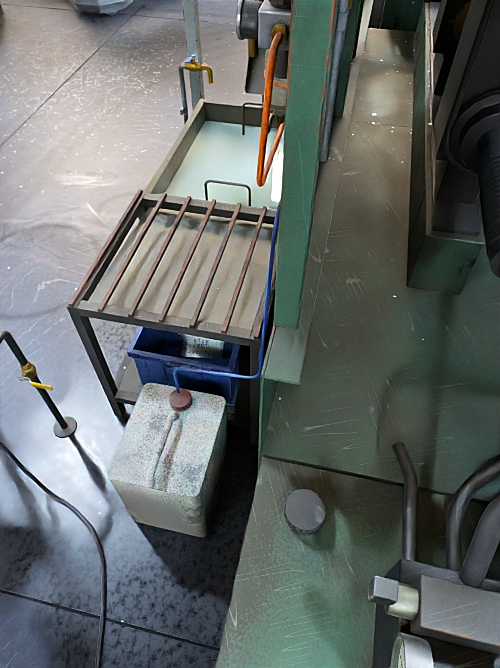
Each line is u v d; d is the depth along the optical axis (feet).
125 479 3.898
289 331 2.571
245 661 2.411
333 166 3.534
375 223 4.515
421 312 3.830
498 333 3.696
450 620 1.921
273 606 2.562
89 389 5.698
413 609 1.970
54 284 6.771
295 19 1.456
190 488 3.852
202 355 5.393
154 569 4.481
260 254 4.605
